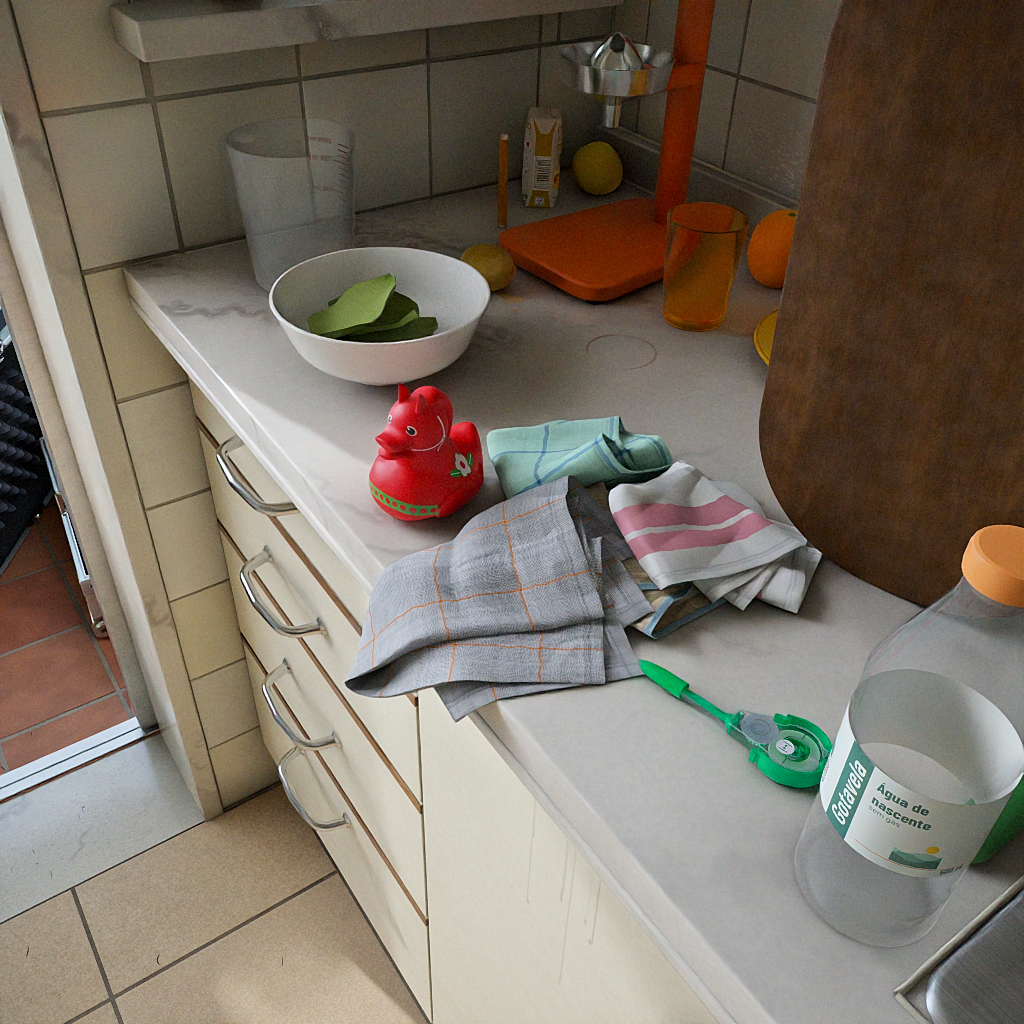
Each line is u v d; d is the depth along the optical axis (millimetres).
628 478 663
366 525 653
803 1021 404
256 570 1102
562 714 530
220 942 1338
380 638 584
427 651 563
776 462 623
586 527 623
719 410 781
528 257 957
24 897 1381
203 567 1227
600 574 585
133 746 1593
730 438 749
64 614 1827
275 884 1408
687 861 461
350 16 890
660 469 662
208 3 856
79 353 981
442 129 1093
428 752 800
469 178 1149
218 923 1359
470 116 1105
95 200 918
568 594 581
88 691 1682
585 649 561
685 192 1011
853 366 556
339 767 1090
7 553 1927
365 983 1299
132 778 1544
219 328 865
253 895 1394
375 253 854
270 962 1318
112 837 1460
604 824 476
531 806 652
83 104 870
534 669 549
